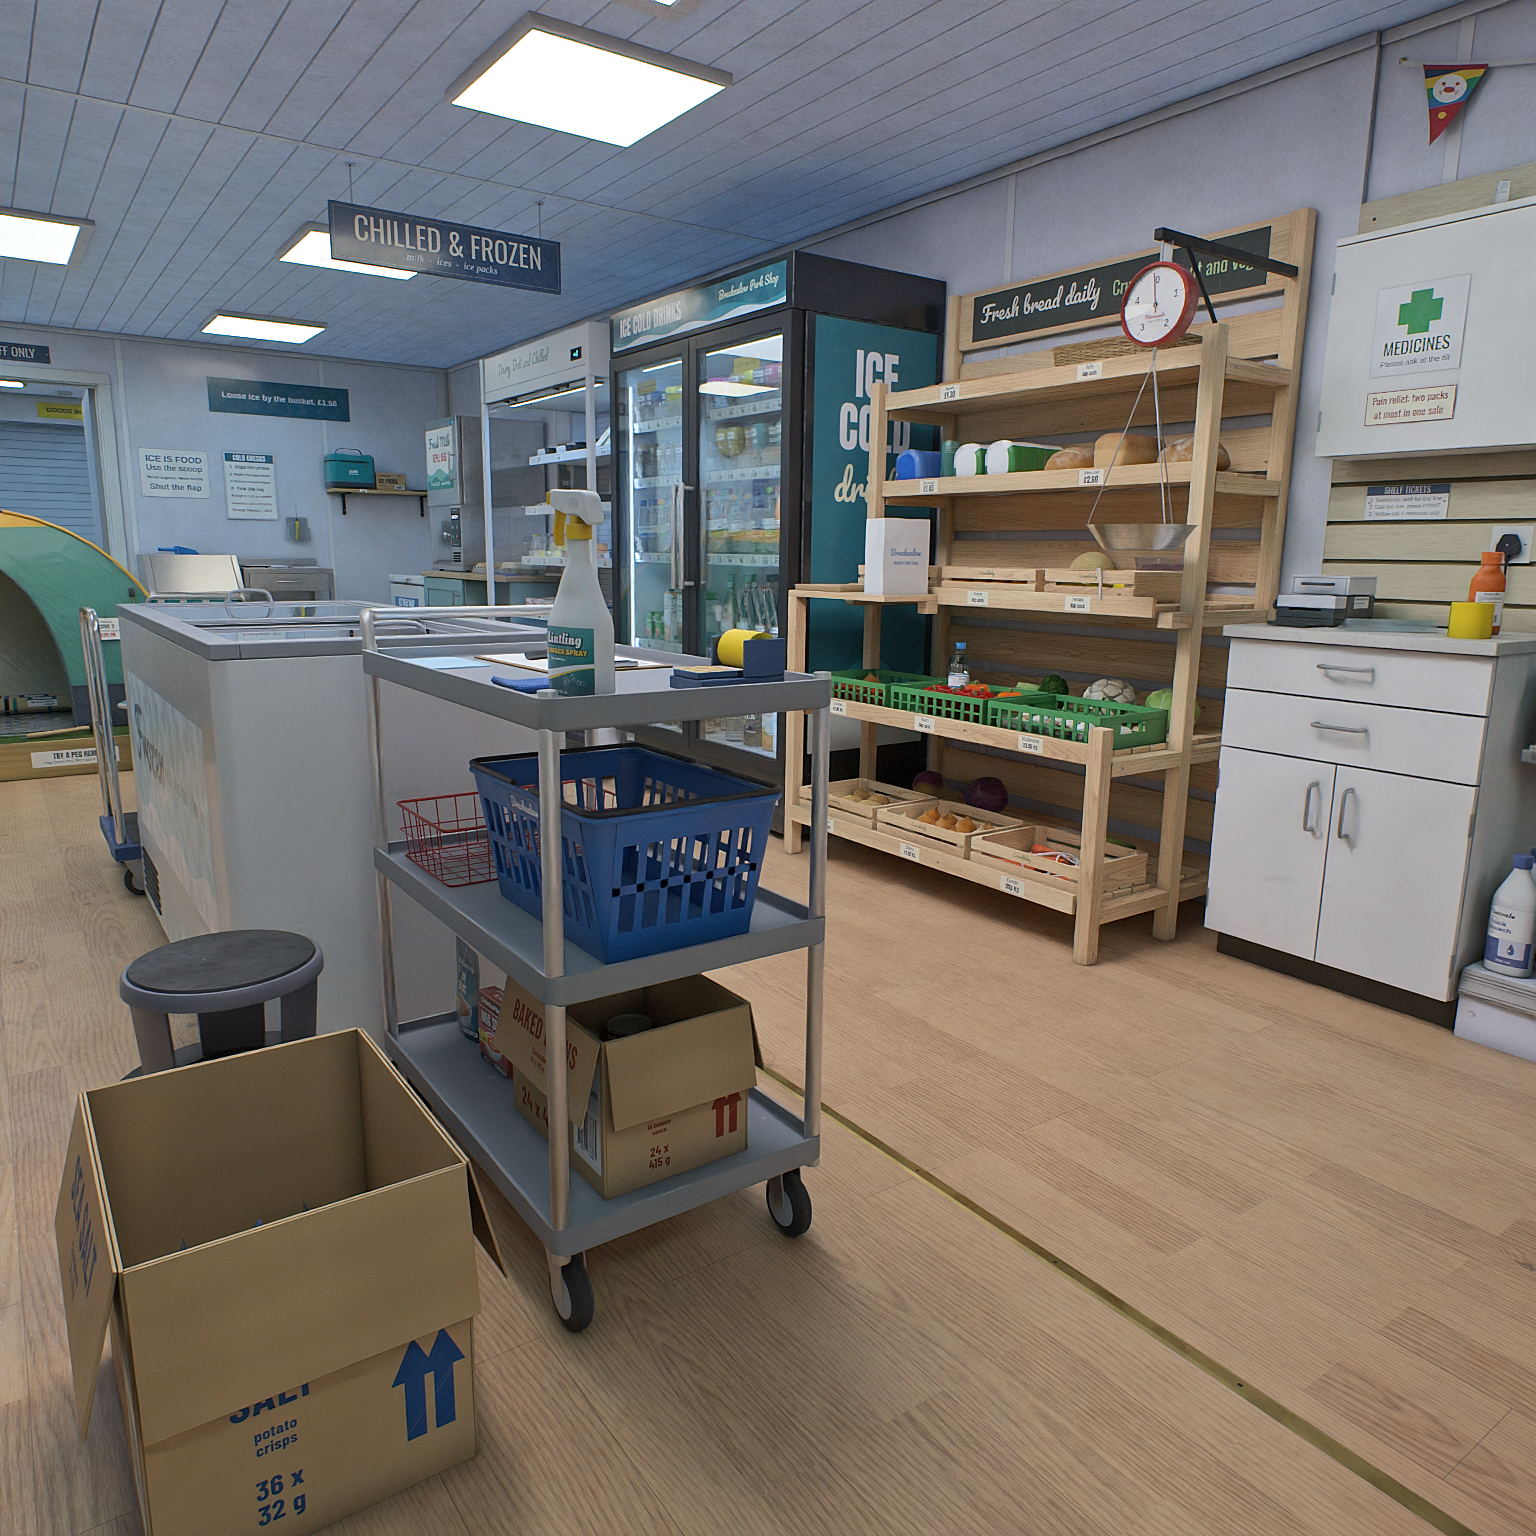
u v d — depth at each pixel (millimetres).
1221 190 3105
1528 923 2342
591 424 4728
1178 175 3207
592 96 3100
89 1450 1285
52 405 9829
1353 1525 1207
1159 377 3108
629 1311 1532
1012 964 2848
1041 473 3253
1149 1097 2157
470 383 7747
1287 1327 1517
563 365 4895
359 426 7784
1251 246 3015
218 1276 1068
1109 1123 2056
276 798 1970
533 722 1315
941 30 2758
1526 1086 2222
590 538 1370
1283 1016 2546
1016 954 2920
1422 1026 2501
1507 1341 1495
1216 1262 1654
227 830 1942
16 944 2900
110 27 2798
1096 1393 1393
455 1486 1242
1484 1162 1939
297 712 1967
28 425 9985
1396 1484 1259
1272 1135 2021
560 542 1401
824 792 1567
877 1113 2082
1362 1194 1836
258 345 7221
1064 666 3696
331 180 3947
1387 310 2618
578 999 1382
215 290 5675
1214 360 2745
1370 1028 2487
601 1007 1848
